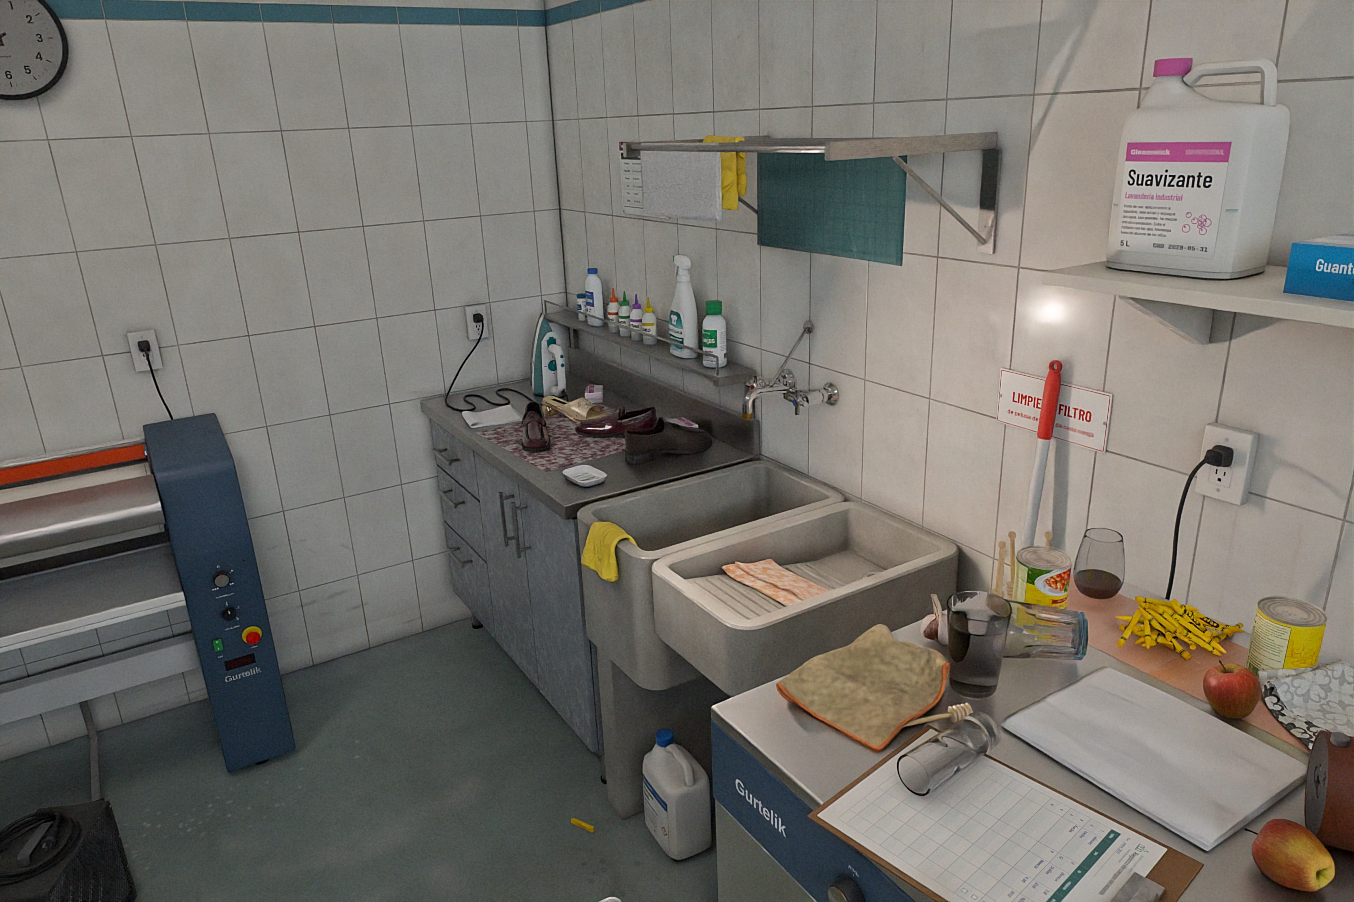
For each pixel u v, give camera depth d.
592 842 2.443
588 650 2.452
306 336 2.998
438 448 3.243
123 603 2.497
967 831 0.977
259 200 2.821
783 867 1.135
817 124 2.103
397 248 3.075
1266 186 1.224
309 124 2.838
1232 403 1.440
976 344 1.846
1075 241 1.612
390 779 2.713
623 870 2.347
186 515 2.492
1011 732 1.135
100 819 2.204
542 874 2.345
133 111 2.595
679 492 2.386
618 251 3.030
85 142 2.556
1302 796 1.012
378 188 2.993
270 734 2.762
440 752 2.822
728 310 2.561
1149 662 1.264
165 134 2.649
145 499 2.396
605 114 2.915
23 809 2.652
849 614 1.825
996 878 0.916
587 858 2.390
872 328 2.089
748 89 2.287
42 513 2.322
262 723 2.740
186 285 2.779
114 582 2.619
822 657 1.258
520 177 3.231
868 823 0.994
